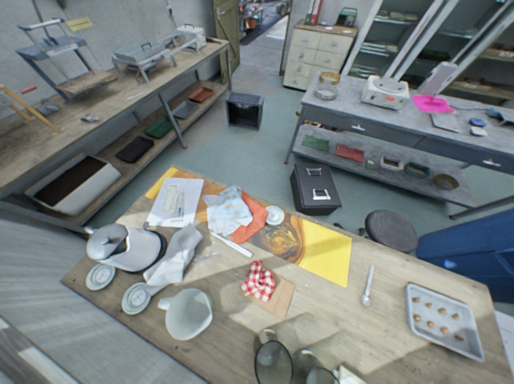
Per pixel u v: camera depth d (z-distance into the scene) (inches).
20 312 16.21
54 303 19.75
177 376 18.18
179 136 80.50
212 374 19.70
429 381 19.82
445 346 20.58
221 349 20.91
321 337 21.77
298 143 80.59
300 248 27.92
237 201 31.01
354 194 75.17
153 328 21.86
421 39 77.74
